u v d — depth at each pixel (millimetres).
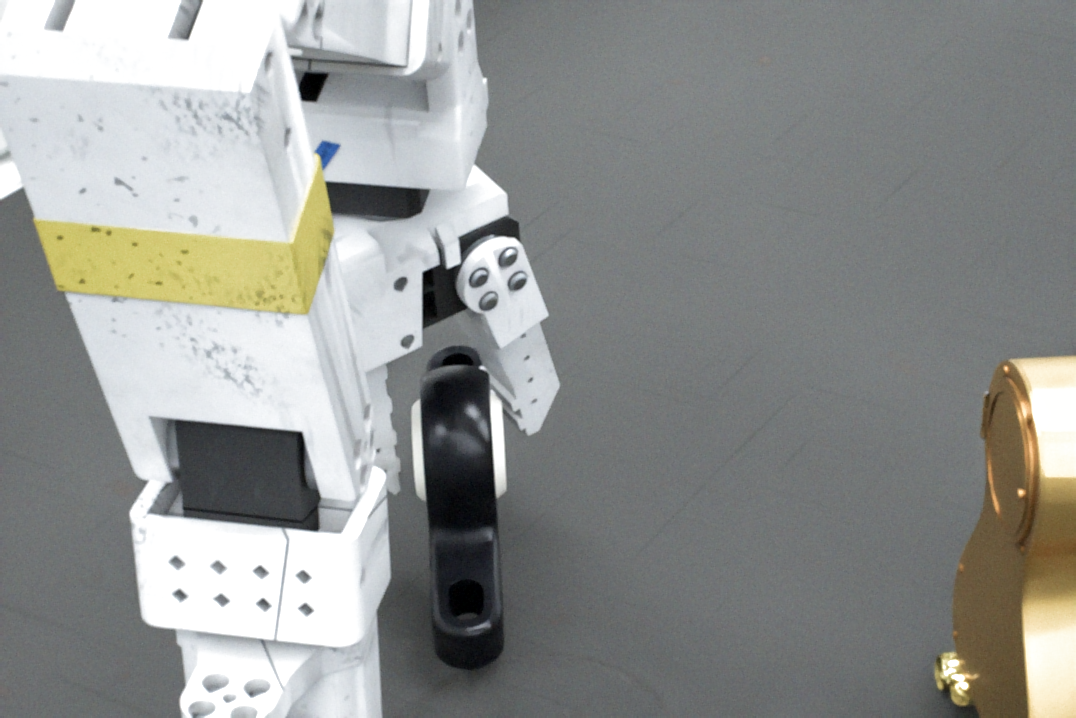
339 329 503
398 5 540
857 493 750
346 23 487
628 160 968
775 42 1077
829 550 722
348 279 621
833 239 904
